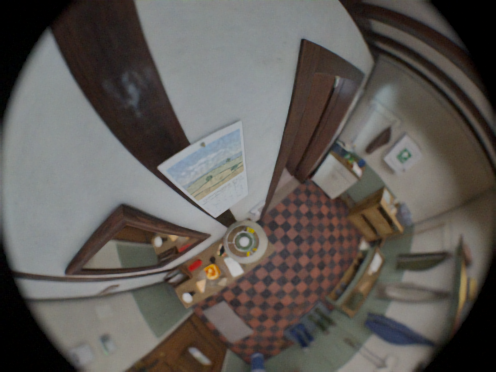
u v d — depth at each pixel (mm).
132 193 182
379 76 528
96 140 77
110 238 160
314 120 1215
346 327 521
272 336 867
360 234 1608
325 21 97
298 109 341
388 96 583
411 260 427
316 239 1677
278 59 172
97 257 141
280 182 2238
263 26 98
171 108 140
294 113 346
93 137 71
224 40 100
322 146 1360
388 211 967
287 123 373
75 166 59
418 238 525
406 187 811
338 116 944
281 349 690
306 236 1717
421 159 500
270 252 954
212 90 164
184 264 880
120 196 160
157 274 672
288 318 1036
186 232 433
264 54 151
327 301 1098
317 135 1316
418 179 601
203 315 1065
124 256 246
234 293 1303
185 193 299
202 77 135
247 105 235
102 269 171
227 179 393
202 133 219
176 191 275
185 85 129
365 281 847
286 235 1749
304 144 1586
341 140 1563
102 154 95
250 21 84
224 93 182
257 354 639
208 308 1143
